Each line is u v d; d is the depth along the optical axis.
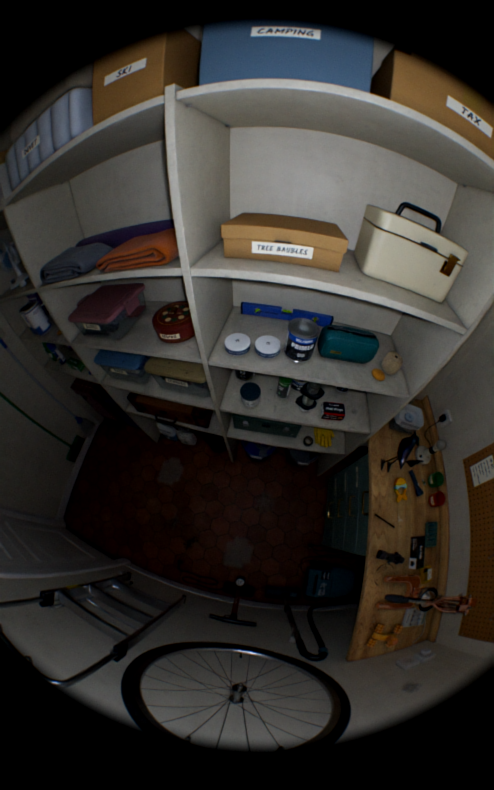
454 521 0.638
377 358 0.770
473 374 0.752
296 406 1.019
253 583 1.189
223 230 0.416
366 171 0.379
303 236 0.402
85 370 1.090
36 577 0.317
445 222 0.403
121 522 1.362
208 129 0.249
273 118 0.248
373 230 0.388
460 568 0.447
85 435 1.684
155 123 0.197
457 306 0.426
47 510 1.060
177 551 1.297
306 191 0.486
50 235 0.446
